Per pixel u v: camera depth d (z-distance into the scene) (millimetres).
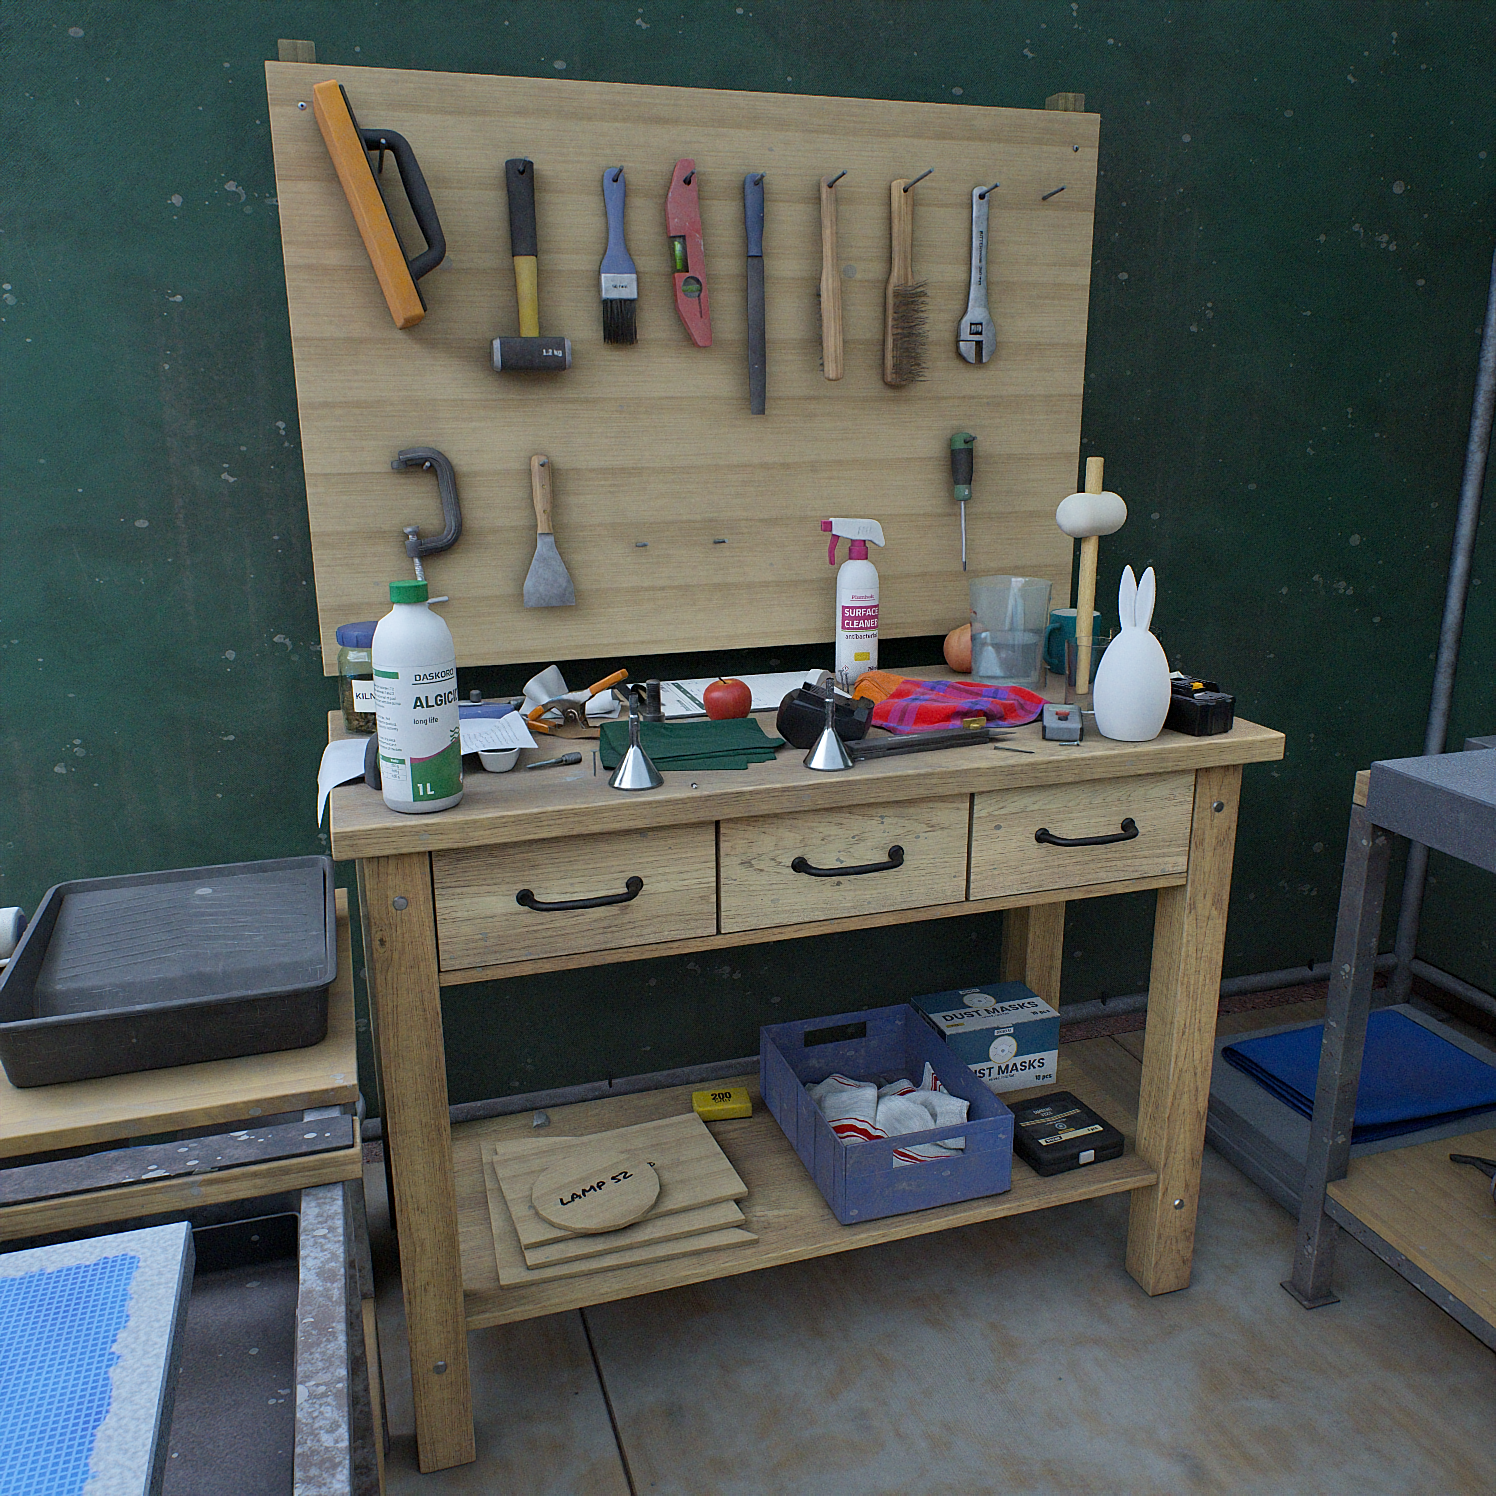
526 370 1765
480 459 1819
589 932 1511
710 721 1699
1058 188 1927
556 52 1834
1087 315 2043
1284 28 2159
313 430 1744
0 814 1871
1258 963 2672
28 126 1668
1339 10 2180
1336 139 2240
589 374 1834
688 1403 1745
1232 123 2175
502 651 1899
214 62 1714
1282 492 2393
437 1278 1565
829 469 1979
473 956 1475
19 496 1775
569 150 1750
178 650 1889
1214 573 2397
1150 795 1704
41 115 1669
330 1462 714
